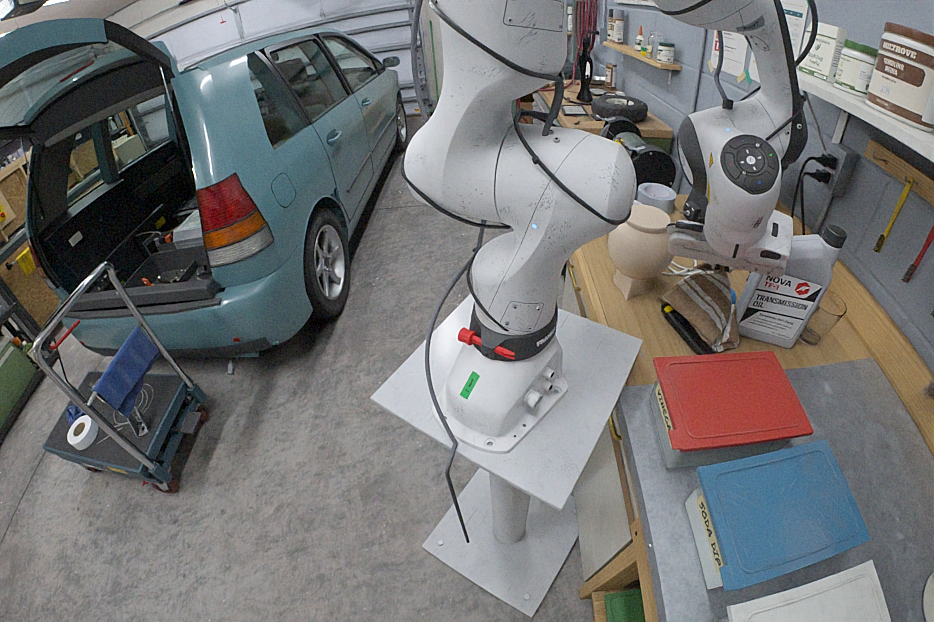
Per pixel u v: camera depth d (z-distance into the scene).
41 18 2.262
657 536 0.447
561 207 0.349
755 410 0.459
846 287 0.662
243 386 1.857
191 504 1.380
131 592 1.066
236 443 1.608
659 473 0.512
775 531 0.338
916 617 0.246
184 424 1.329
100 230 1.768
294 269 1.639
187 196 2.703
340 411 1.713
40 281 2.193
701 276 0.649
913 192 0.458
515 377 0.513
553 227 0.368
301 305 1.710
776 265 0.478
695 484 0.490
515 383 0.513
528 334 0.498
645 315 0.748
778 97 0.349
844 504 0.334
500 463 0.516
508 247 0.450
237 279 1.452
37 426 1.681
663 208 1.003
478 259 0.480
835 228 0.485
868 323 0.597
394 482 1.447
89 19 0.644
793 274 0.546
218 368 1.963
